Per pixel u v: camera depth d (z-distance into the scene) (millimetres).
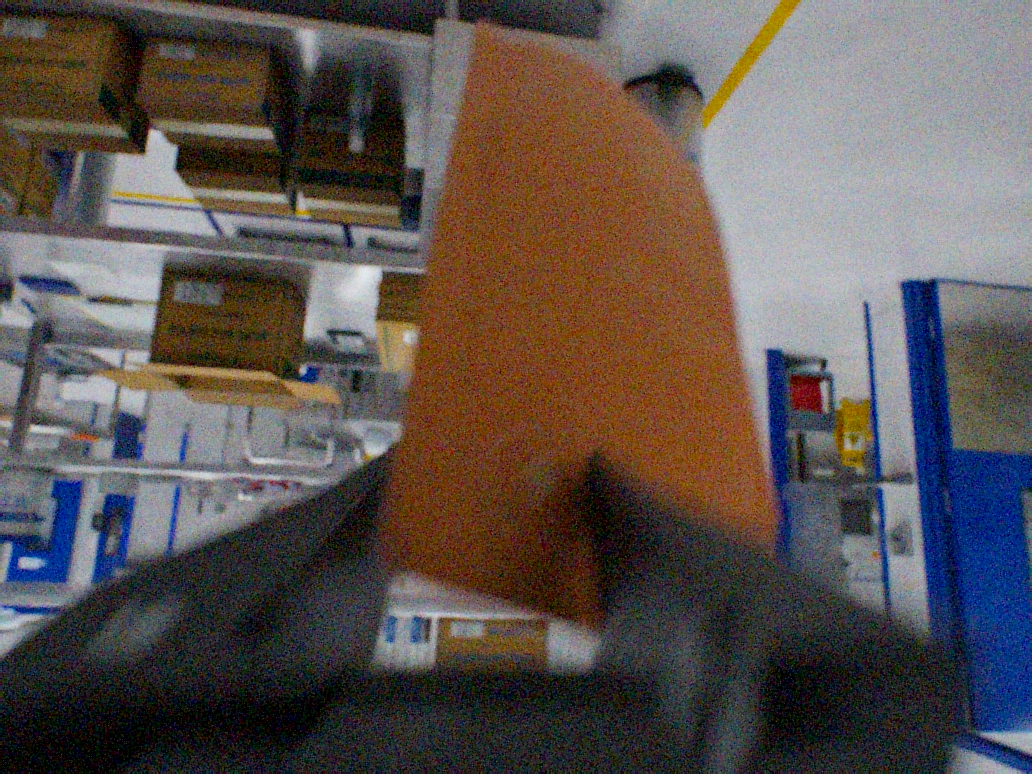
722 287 214
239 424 5345
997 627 3004
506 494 125
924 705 60
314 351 2024
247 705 52
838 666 59
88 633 59
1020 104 2013
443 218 163
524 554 123
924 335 3310
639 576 94
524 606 117
